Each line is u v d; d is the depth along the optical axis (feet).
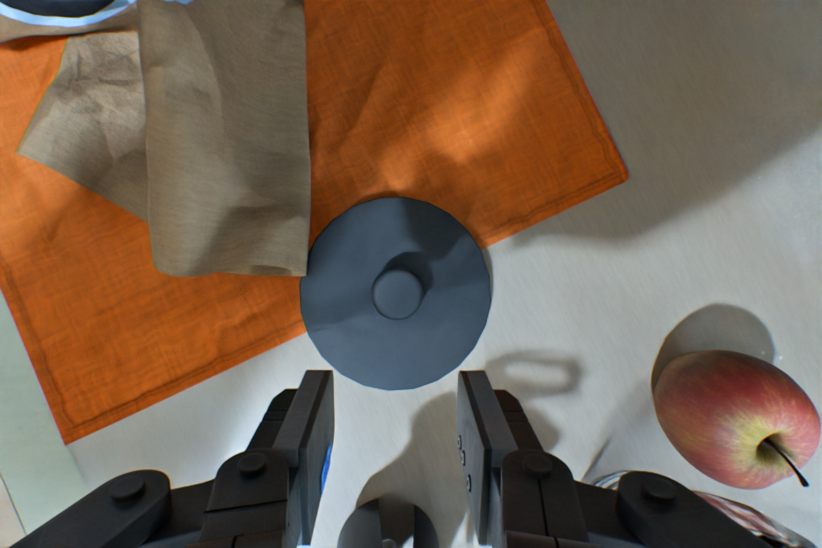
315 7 0.826
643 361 0.822
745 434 0.623
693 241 0.836
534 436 0.321
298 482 0.287
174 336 0.788
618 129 0.841
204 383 0.789
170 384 0.784
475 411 0.328
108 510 0.228
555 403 0.812
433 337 0.768
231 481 0.249
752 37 0.860
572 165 0.831
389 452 0.796
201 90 0.659
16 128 0.794
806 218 0.847
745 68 0.856
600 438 0.812
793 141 0.853
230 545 0.188
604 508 0.255
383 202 0.774
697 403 0.666
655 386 0.821
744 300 0.835
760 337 0.833
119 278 0.789
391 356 0.764
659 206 0.837
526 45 0.838
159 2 0.590
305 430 0.303
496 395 0.378
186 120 0.644
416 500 0.794
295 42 0.809
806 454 0.635
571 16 0.848
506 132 0.829
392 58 0.827
